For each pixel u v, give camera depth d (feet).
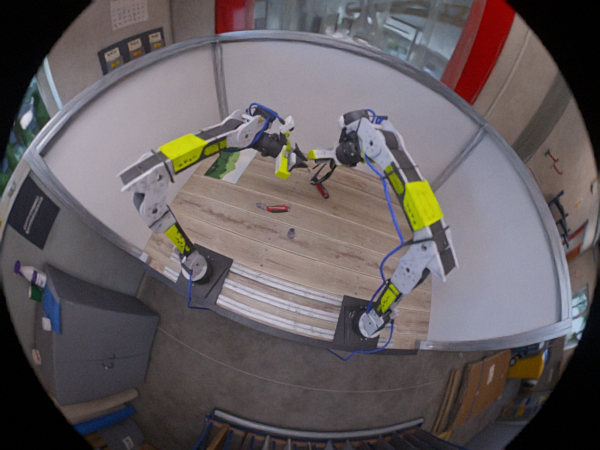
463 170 1.975
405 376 3.420
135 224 1.679
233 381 3.101
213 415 2.309
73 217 1.358
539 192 0.484
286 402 2.973
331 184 2.929
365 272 2.240
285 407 2.883
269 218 2.457
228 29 1.810
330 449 1.774
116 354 1.568
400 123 2.121
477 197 1.622
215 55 1.666
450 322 1.514
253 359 3.522
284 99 2.377
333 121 2.517
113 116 0.820
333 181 2.972
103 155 0.901
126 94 0.830
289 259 2.208
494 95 1.214
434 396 2.818
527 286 0.549
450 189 2.303
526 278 0.592
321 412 2.854
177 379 2.719
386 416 2.663
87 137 0.612
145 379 2.329
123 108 0.894
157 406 1.927
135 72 0.759
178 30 1.583
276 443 2.116
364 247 2.425
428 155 2.348
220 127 1.029
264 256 2.183
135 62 0.630
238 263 2.090
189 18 1.364
